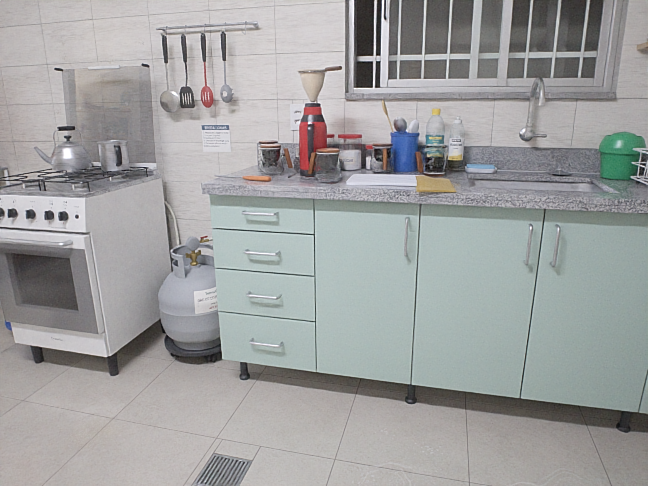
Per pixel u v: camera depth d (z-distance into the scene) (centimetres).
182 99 220.7
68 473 155.1
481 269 161.9
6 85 252.2
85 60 236.1
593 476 151.8
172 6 217.2
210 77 222.3
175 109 224.0
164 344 240.3
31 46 241.6
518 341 165.7
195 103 227.9
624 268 150.1
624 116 184.3
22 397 196.0
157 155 241.0
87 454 163.8
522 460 159.7
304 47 207.7
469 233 159.5
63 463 159.5
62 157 215.6
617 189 156.8
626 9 175.0
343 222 169.6
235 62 217.3
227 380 208.7
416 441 169.8
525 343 165.3
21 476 153.4
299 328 186.5
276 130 221.6
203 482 151.8
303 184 169.7
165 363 222.6
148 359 226.1
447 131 202.8
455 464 158.5
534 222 153.2
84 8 228.3
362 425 178.8
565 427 175.6
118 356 228.8
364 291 175.1
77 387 203.4
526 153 195.3
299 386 204.0
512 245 157.0
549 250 154.4
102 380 208.7
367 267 172.1
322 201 169.3
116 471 156.2
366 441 170.2
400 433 174.1
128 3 222.1
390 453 164.1
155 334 250.8
